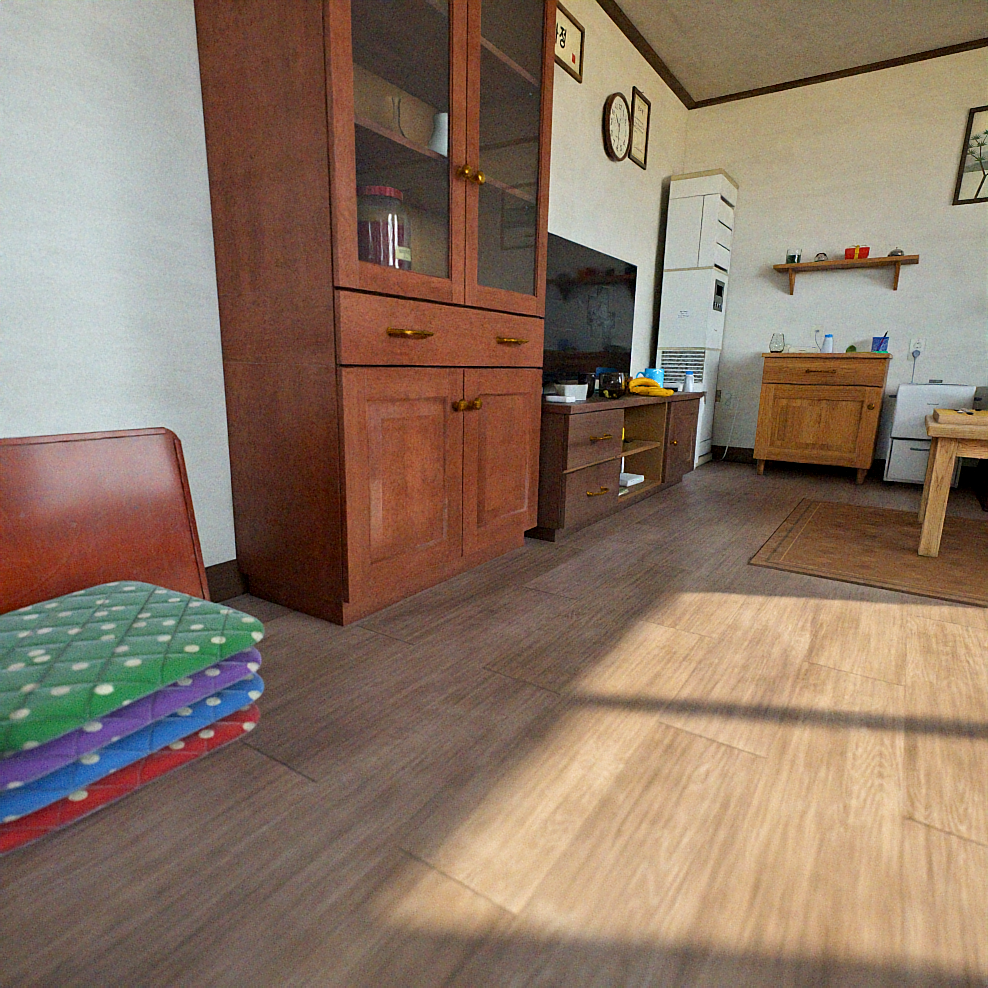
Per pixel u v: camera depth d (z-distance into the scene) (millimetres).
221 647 1011
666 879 795
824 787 977
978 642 1514
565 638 1474
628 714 1161
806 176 3787
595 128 3054
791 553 2178
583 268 2637
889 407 3745
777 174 3867
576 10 2763
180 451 1436
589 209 3116
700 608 1677
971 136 3358
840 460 3503
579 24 2767
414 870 799
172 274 1440
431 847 836
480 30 1586
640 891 776
